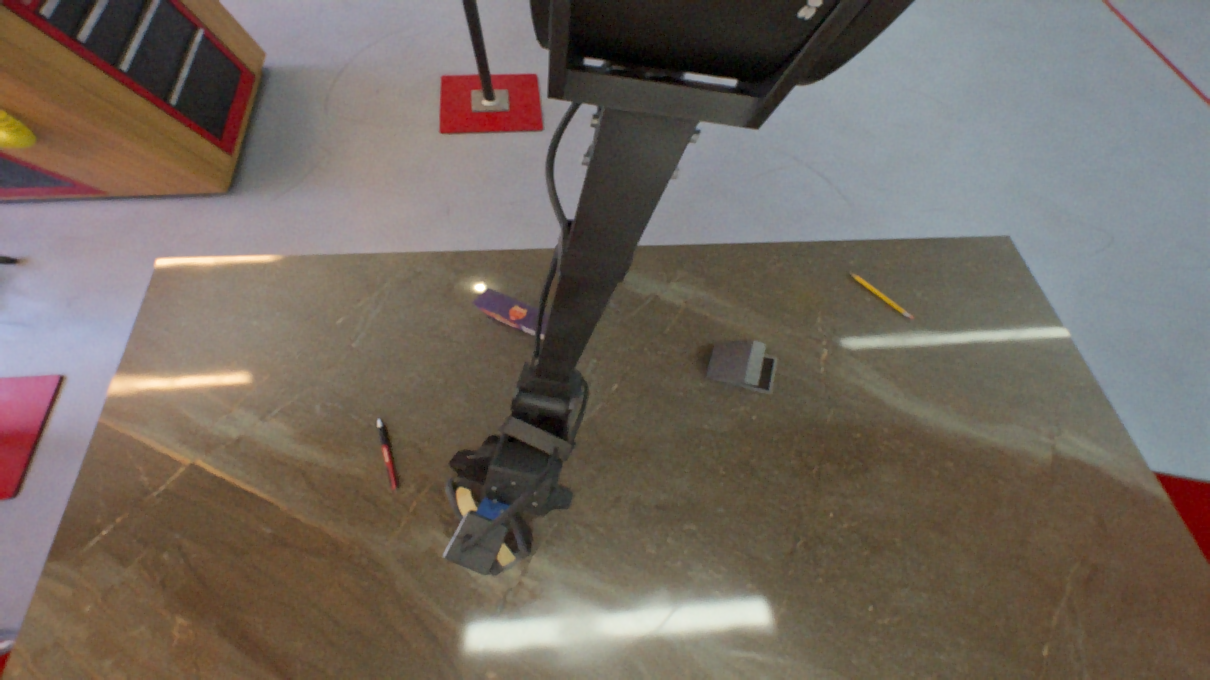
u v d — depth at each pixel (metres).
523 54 2.076
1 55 0.941
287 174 1.729
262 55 1.899
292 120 1.853
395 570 0.462
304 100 1.905
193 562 0.460
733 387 0.558
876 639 0.449
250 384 0.541
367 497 0.491
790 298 0.615
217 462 0.502
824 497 0.505
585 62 2.064
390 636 0.438
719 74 0.100
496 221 1.662
